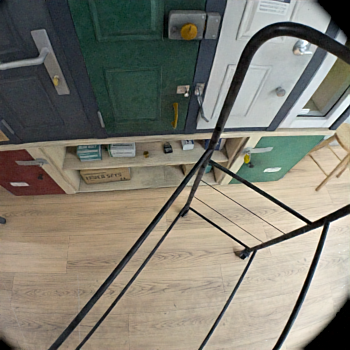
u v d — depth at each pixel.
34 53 0.532
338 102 0.798
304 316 1.089
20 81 0.604
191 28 0.461
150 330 1.085
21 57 0.535
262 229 1.383
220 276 1.235
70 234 1.361
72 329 0.467
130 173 1.489
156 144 1.255
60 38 0.506
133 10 0.461
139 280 1.224
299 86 0.695
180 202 1.483
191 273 1.246
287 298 1.154
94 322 1.099
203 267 1.263
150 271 1.251
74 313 1.120
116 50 0.554
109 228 1.385
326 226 0.598
